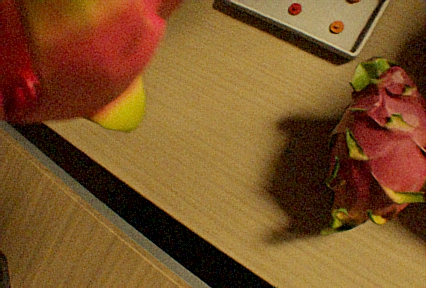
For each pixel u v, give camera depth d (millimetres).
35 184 397
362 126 209
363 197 214
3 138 425
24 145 442
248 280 808
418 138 195
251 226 294
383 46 273
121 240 349
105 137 355
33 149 447
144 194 333
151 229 908
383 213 220
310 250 276
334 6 286
